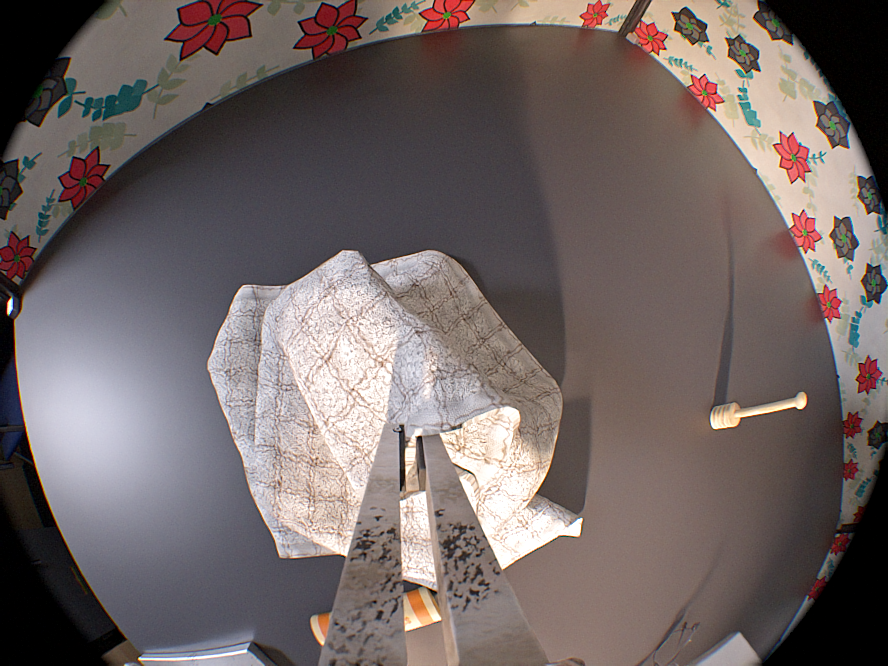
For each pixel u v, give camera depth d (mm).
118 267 212
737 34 215
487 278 249
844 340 290
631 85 365
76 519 145
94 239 213
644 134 331
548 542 208
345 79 288
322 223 244
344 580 59
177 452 189
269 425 177
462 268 239
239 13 179
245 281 226
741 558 215
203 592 163
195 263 224
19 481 518
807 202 297
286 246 236
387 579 61
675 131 351
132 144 224
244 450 178
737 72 285
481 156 279
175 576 161
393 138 272
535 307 249
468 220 260
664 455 234
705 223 308
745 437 250
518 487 171
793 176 304
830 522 245
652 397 245
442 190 264
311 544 182
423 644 177
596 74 354
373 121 275
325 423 147
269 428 176
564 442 227
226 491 189
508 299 248
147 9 96
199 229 230
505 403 126
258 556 181
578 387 238
